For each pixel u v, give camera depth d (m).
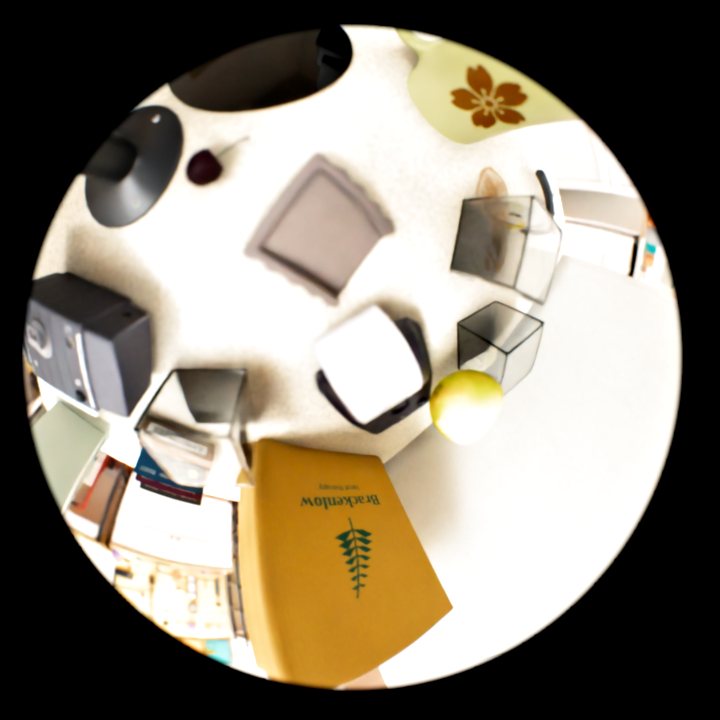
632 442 0.074
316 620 0.067
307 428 0.223
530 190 0.139
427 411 0.284
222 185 0.086
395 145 0.099
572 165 0.308
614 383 0.121
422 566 0.148
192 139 0.056
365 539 0.161
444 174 0.119
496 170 0.121
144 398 0.136
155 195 0.066
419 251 0.154
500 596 0.096
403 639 0.061
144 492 0.864
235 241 0.110
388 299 0.171
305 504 0.168
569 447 0.148
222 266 0.116
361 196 0.097
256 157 0.083
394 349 0.132
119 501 0.707
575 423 0.154
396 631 0.069
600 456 0.107
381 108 0.078
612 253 0.399
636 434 0.072
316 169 0.080
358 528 0.171
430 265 0.164
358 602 0.092
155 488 0.134
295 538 0.130
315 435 0.234
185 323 0.124
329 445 0.254
